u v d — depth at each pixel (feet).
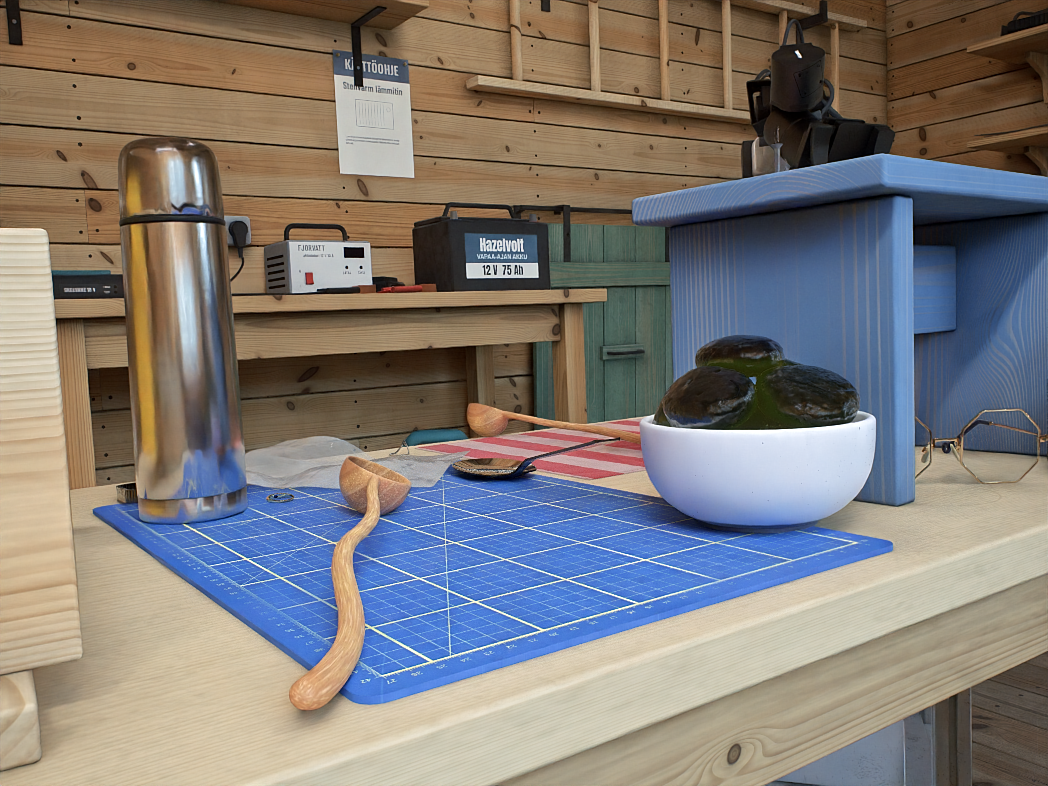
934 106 11.271
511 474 2.273
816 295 1.964
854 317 1.900
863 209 1.865
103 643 1.246
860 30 11.414
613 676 1.083
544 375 8.696
